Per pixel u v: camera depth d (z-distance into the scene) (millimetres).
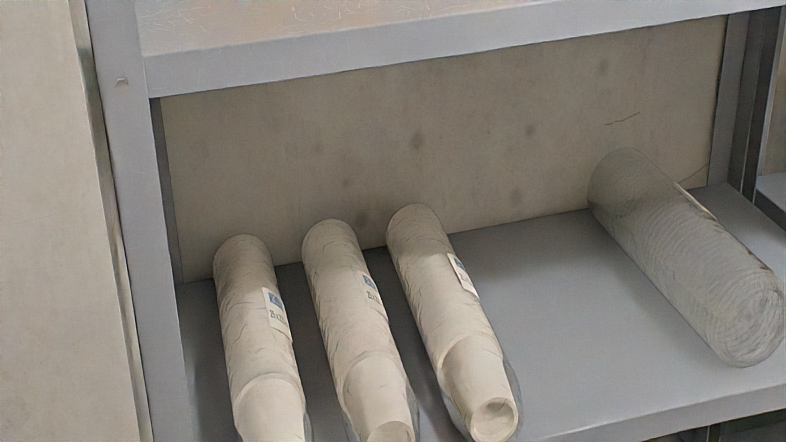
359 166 1198
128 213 722
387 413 864
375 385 891
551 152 1263
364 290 1011
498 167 1251
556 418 948
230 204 1172
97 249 718
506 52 1190
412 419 955
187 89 701
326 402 982
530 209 1290
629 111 1270
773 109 1330
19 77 656
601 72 1236
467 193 1254
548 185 1282
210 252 1190
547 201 1292
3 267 705
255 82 713
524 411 958
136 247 734
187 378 1025
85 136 683
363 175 1204
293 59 713
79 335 742
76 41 667
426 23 730
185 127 1119
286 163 1170
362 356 920
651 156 1308
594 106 1253
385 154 1201
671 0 778
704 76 1280
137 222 727
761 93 1280
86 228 710
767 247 1195
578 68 1225
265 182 1173
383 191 1220
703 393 971
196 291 1165
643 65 1249
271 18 741
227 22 737
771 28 1244
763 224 1241
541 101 1230
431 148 1214
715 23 1253
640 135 1290
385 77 1160
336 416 963
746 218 1256
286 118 1148
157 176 717
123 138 699
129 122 695
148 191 720
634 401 965
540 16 753
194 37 711
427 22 730
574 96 1240
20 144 673
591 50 1220
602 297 1119
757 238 1213
